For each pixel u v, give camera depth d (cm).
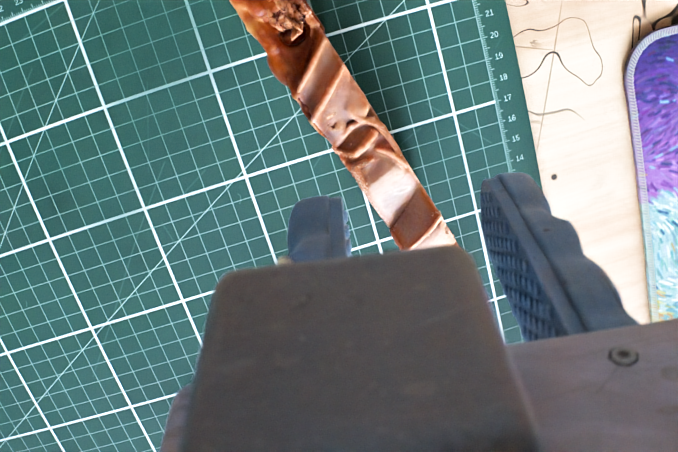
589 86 31.7
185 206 31.4
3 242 31.0
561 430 8.1
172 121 29.9
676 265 35.5
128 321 33.2
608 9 30.4
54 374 33.8
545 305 12.7
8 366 33.4
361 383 6.2
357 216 32.5
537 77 31.3
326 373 6.3
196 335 33.8
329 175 31.6
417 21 29.5
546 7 30.1
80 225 31.1
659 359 8.9
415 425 5.6
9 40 27.7
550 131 32.3
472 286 7.4
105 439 35.6
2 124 29.0
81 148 29.9
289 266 8.2
